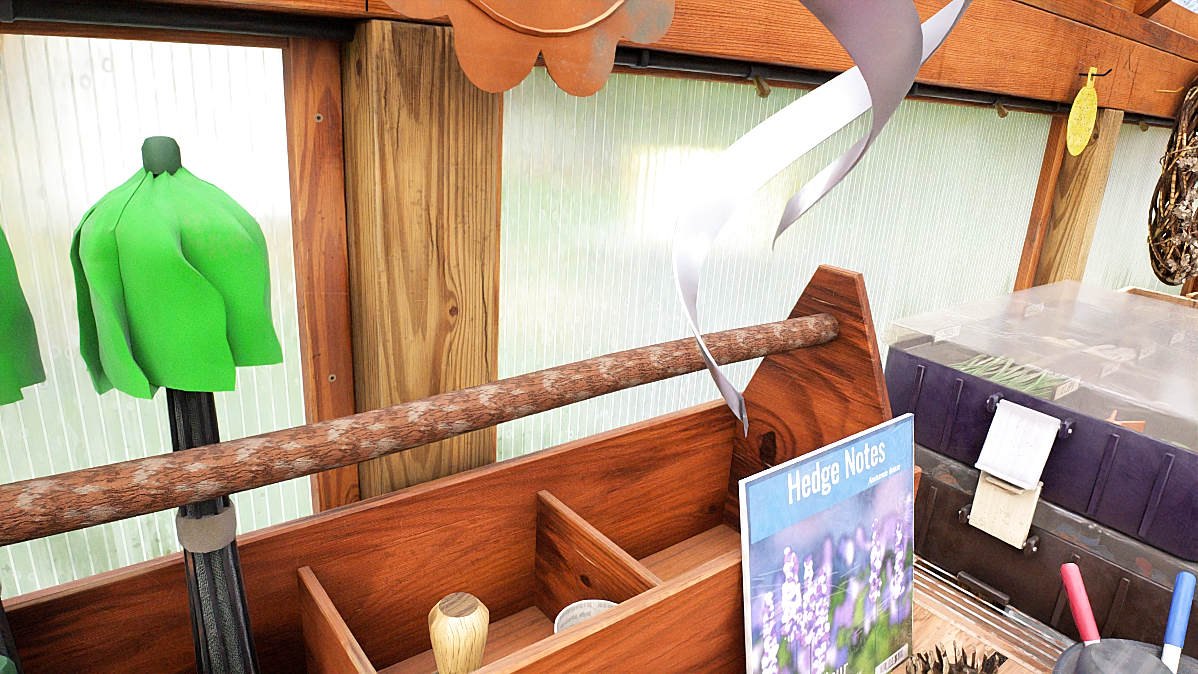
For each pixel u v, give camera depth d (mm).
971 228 1110
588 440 606
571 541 553
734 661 496
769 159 311
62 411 444
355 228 494
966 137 1024
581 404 714
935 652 605
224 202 338
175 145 327
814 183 279
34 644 386
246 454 337
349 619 508
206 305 324
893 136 911
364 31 436
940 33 263
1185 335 756
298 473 353
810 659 507
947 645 614
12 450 433
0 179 393
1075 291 920
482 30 392
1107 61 1093
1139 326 778
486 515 558
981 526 670
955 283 1128
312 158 477
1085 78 1059
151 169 323
